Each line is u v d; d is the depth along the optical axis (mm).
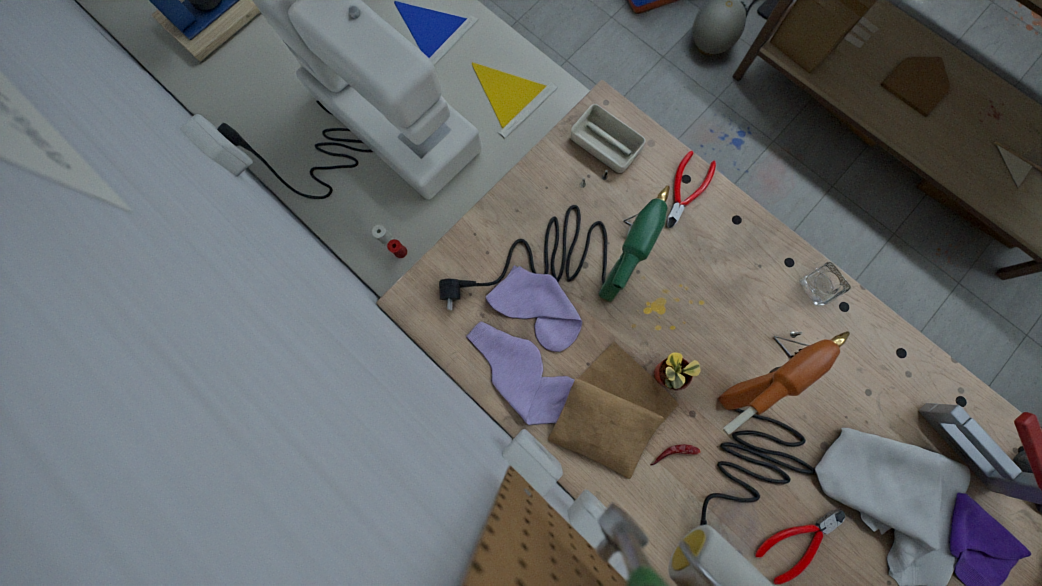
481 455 474
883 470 692
